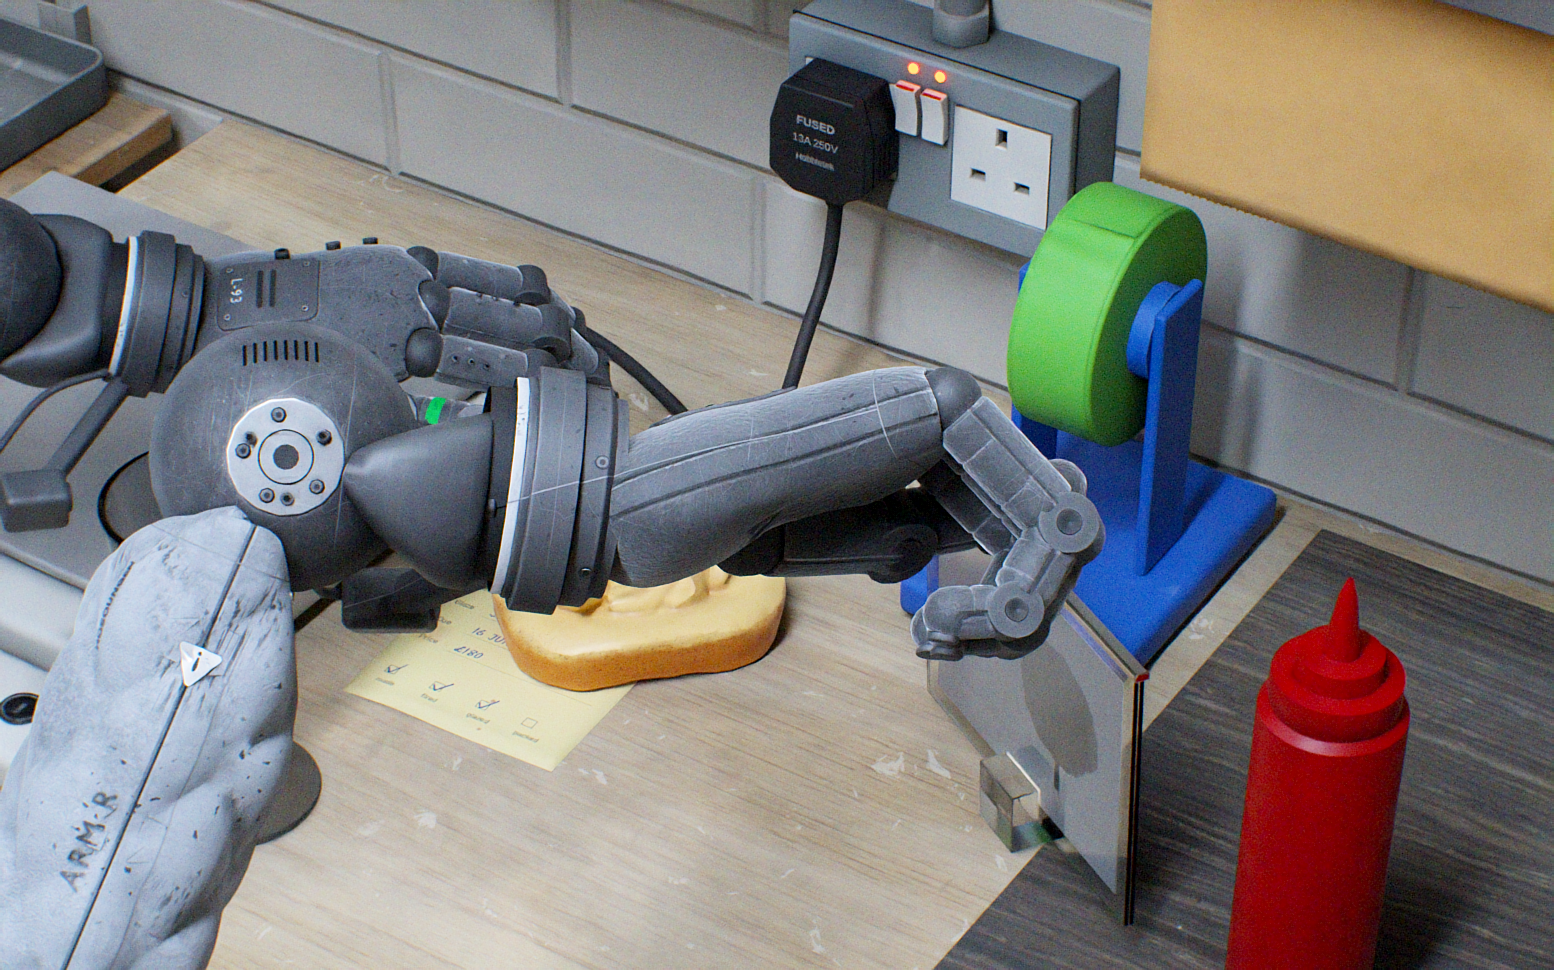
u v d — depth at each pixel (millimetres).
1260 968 1322
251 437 917
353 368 935
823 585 1581
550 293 1443
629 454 943
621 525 938
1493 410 1554
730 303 1764
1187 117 1340
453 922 1403
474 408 1392
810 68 1597
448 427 930
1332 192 1321
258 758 931
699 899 1415
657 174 1760
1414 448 1589
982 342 1698
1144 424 1534
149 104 1943
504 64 1779
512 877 1424
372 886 1419
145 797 915
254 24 1865
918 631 994
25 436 1575
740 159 1724
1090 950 1392
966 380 963
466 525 931
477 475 930
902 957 1390
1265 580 1587
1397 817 1457
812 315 1637
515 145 1804
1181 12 1318
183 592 919
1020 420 1545
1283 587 1581
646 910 1410
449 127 1823
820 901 1415
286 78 1872
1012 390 1494
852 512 998
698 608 1515
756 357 1726
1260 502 1598
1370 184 1310
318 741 1491
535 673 1516
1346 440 1608
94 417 1381
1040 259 1470
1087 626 1340
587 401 948
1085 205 1482
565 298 1766
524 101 1785
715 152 1731
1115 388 1491
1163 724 1504
